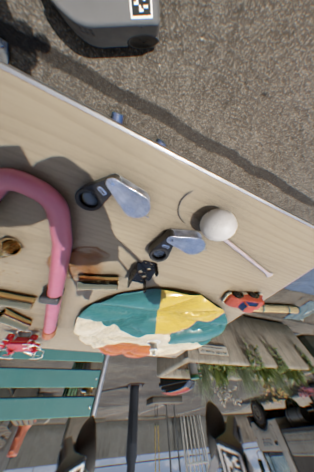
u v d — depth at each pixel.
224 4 0.523
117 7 0.419
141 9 0.424
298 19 0.552
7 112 0.134
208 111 0.691
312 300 1.787
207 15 0.534
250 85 0.649
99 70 0.595
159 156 0.162
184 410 7.419
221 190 0.189
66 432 0.925
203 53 0.586
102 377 0.687
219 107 0.685
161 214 0.203
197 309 0.318
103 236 0.218
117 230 0.214
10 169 0.149
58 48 0.556
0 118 0.136
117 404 5.161
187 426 8.995
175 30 0.549
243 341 1.521
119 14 0.426
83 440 0.133
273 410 6.692
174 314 0.335
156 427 8.449
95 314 0.312
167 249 0.216
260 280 0.306
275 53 0.599
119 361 2.604
